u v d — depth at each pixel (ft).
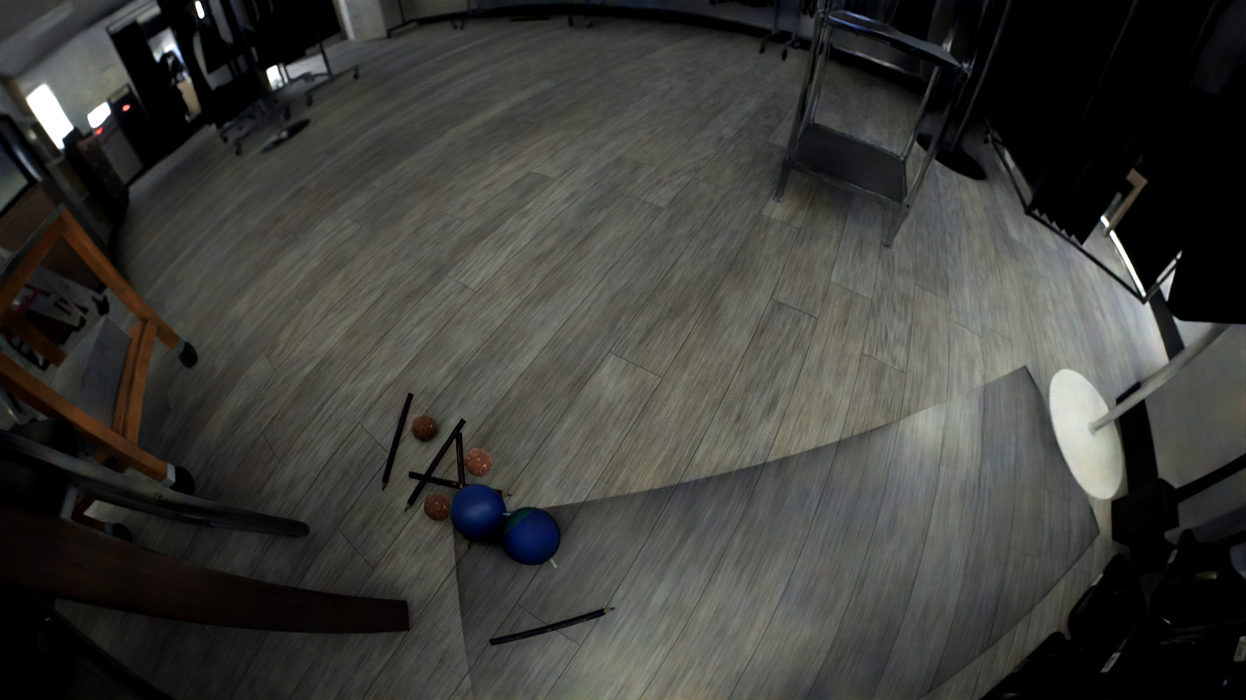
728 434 1.981
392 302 2.475
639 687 1.253
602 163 3.487
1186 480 0.882
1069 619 1.033
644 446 1.940
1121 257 3.397
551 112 4.252
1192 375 1.063
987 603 1.297
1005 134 4.507
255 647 1.012
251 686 0.854
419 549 1.560
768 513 1.732
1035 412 1.972
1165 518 0.863
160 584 0.304
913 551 1.552
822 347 2.307
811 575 1.539
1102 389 2.037
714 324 2.397
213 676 0.781
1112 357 2.247
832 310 2.485
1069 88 2.471
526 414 2.026
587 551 1.626
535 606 1.458
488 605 1.440
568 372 2.184
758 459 1.898
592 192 3.198
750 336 2.348
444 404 2.038
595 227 2.921
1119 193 3.276
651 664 1.319
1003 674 1.012
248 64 3.710
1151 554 1.001
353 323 2.360
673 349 2.286
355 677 1.096
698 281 2.606
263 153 4.614
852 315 2.464
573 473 1.848
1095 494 1.488
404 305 2.459
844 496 1.763
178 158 6.566
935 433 1.942
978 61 3.208
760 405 2.079
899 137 4.394
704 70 5.353
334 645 1.172
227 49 3.536
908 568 1.503
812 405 2.076
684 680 1.272
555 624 1.386
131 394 1.135
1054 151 2.972
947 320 2.462
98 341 0.966
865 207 3.238
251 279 2.661
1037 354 2.278
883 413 2.035
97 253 0.954
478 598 1.455
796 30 6.030
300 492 1.632
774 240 2.880
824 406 2.071
